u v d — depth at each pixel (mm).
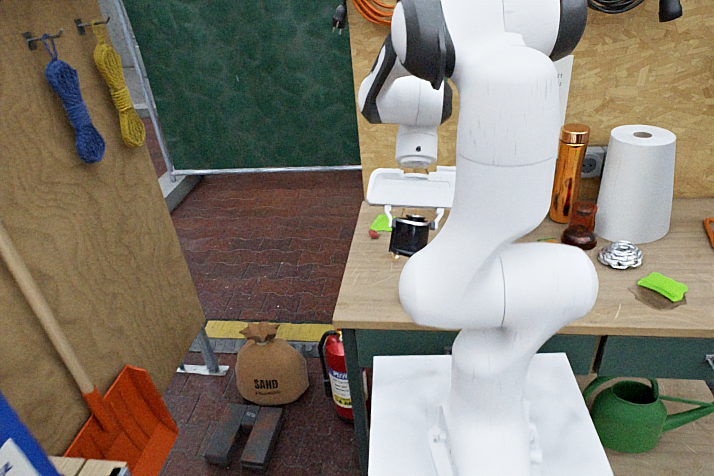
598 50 1261
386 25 1254
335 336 1772
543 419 841
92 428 1337
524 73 463
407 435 840
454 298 592
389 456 810
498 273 593
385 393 921
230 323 2416
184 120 3437
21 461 708
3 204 1089
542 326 607
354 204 3446
